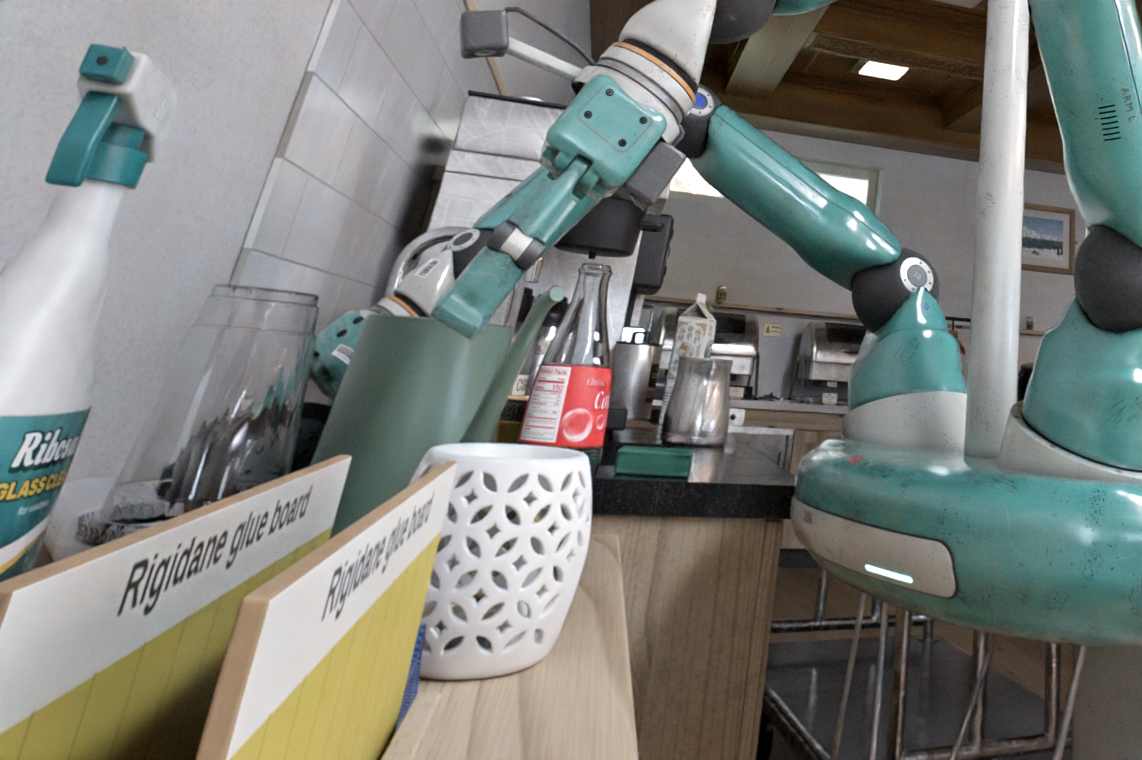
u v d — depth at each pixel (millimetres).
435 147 1642
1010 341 888
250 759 125
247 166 885
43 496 387
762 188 1030
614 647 458
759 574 971
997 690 2176
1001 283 906
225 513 182
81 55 589
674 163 519
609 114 492
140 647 153
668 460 1000
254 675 121
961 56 4950
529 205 464
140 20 651
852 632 3625
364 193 1262
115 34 623
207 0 743
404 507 210
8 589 113
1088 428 704
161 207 732
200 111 768
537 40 2738
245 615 121
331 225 1146
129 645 148
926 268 1060
